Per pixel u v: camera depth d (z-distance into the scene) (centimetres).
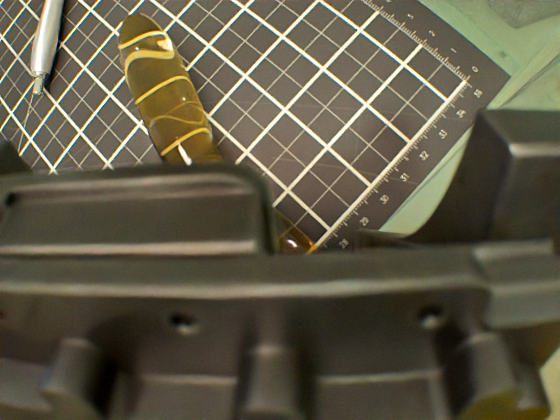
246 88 18.1
